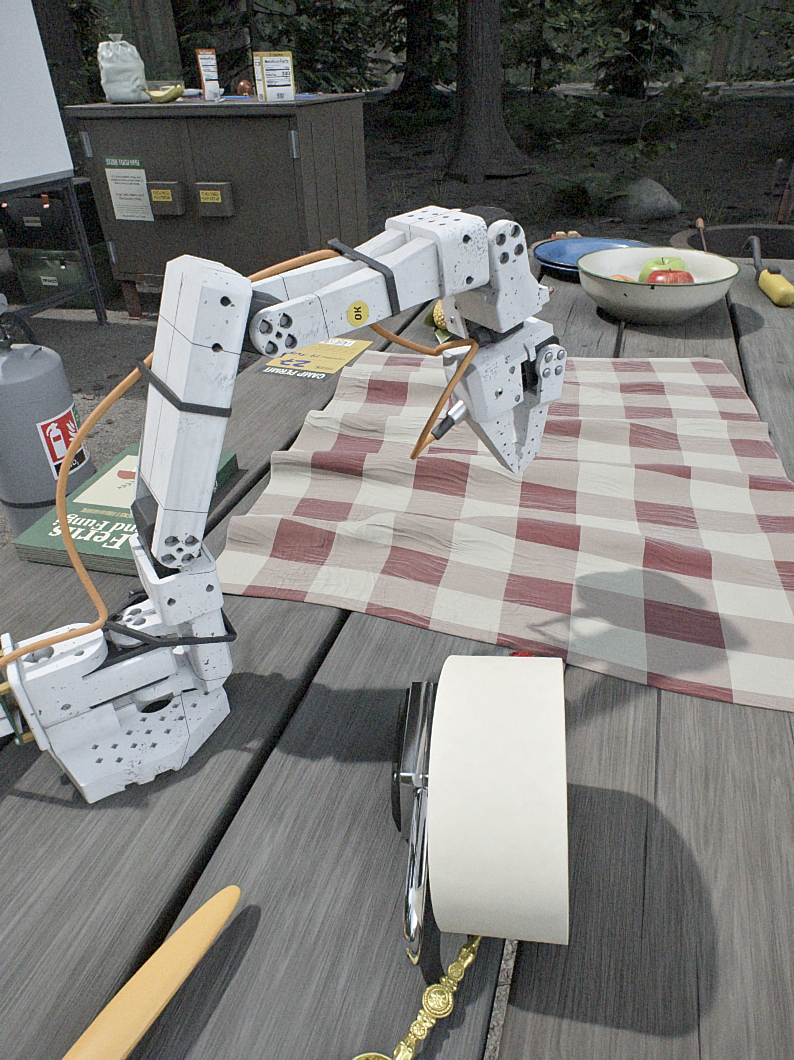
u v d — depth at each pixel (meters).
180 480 0.330
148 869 0.343
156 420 0.343
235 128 2.946
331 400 0.822
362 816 0.363
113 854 0.350
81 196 3.616
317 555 0.554
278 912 0.324
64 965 0.307
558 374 0.432
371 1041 0.280
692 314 0.984
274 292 0.356
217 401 0.321
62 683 0.359
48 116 3.014
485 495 0.624
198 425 0.322
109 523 0.574
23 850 0.353
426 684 0.369
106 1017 0.270
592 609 0.493
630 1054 0.274
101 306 3.512
